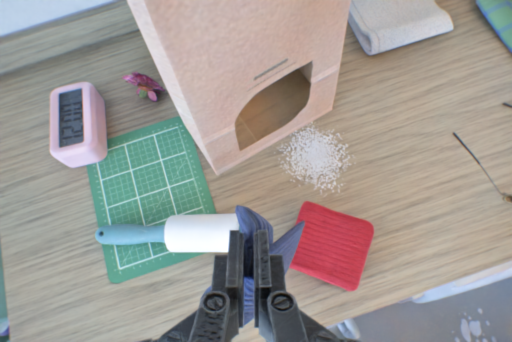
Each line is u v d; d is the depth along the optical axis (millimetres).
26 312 546
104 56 700
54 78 691
